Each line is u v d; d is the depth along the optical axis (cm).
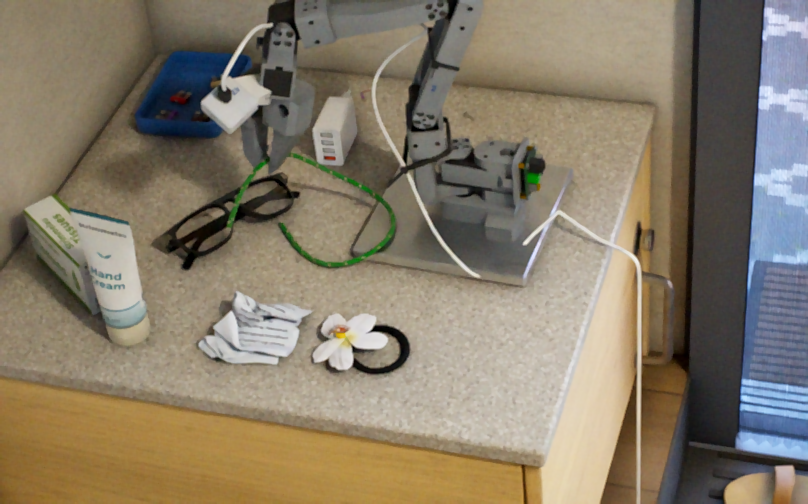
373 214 159.7
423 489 144.1
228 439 147.8
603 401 165.9
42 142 165.7
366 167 167.6
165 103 179.2
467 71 176.5
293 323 149.6
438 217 158.4
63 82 168.3
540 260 154.3
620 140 167.3
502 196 154.9
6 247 161.5
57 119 168.0
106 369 148.2
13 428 156.7
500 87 176.6
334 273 155.5
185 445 150.3
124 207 166.2
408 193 161.7
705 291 181.9
